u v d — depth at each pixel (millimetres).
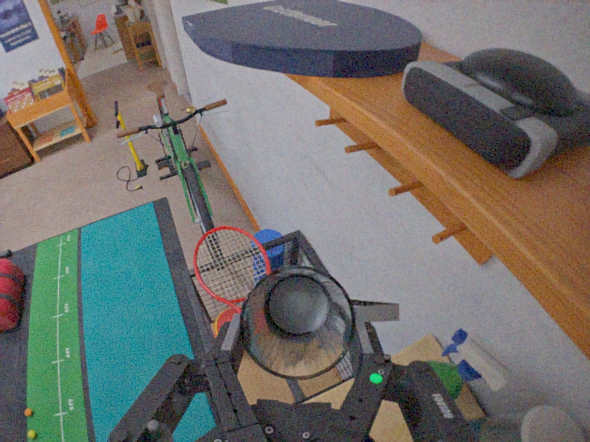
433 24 288
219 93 1566
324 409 93
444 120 165
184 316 1509
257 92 1021
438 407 78
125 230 1998
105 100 3781
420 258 477
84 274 1786
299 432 85
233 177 2015
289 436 84
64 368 1360
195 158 2455
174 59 3069
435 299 456
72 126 2974
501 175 138
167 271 1717
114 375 1316
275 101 901
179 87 3339
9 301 1521
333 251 859
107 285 1705
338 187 713
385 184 524
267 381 1144
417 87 179
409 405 98
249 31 301
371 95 219
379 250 611
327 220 837
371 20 304
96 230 2043
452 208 148
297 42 252
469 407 356
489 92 146
